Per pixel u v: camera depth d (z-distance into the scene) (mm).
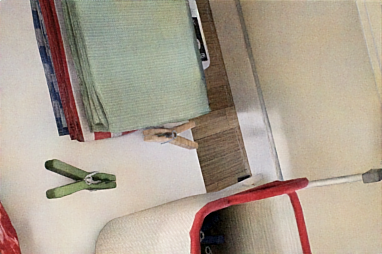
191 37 658
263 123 2195
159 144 664
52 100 562
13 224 510
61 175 556
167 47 629
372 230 2058
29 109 542
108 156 604
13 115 528
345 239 2112
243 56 2195
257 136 2213
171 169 671
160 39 623
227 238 686
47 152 549
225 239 688
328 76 2058
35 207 529
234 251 683
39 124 548
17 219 513
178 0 652
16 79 537
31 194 528
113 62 566
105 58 559
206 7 2218
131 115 560
